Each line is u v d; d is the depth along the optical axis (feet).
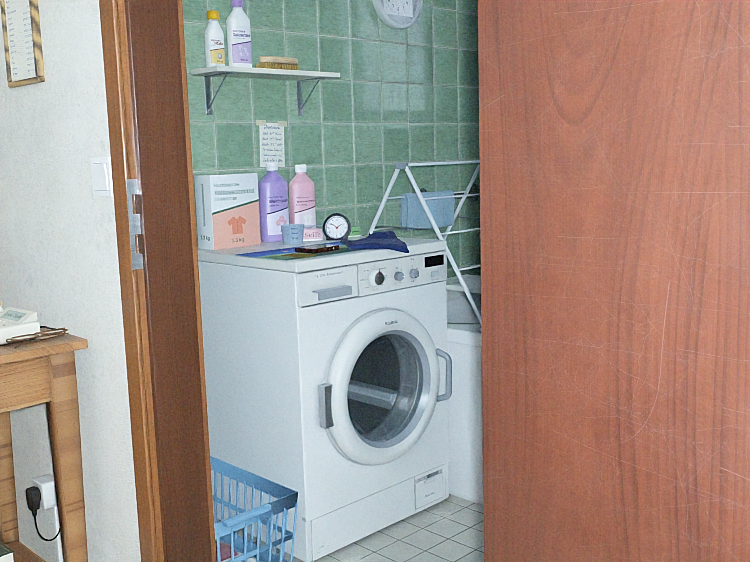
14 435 7.565
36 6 6.127
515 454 3.192
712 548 2.518
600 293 2.766
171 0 5.525
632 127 2.591
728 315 2.391
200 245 8.418
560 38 2.789
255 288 7.612
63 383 5.998
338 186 10.186
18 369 5.816
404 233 11.071
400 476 8.331
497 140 3.088
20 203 6.826
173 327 5.744
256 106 9.242
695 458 2.533
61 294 6.485
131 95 5.423
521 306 3.078
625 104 2.603
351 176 10.322
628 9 2.557
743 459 2.401
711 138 2.375
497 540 3.333
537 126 2.917
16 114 6.664
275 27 9.331
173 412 5.801
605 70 2.652
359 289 7.702
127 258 5.562
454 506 8.810
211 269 8.083
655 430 2.644
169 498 5.837
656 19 2.480
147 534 5.850
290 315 7.295
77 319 6.339
